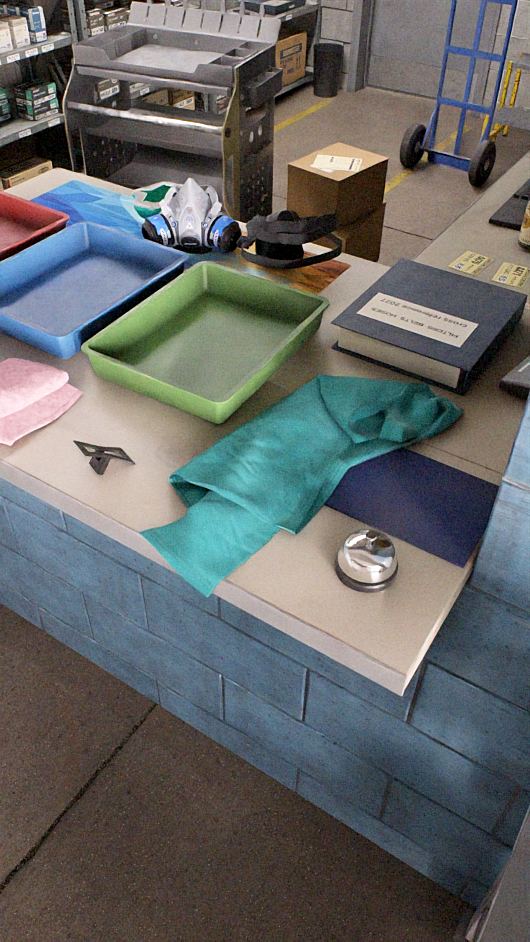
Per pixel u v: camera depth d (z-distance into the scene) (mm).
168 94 4508
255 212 3024
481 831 1386
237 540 1023
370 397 1239
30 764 1795
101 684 1955
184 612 1540
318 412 1211
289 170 3254
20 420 1191
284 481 1102
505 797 1275
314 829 1693
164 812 1716
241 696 1618
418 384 1257
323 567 998
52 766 1792
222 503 1058
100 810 1718
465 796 1344
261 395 1273
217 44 2839
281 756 1681
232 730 1747
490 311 1382
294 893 1595
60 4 4046
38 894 1587
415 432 1182
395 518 1062
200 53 2849
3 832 1679
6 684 1952
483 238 1844
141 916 1559
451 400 1270
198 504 1042
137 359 1340
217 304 1483
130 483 1111
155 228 1595
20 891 1591
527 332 1430
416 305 1393
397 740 1363
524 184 2038
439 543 1028
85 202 1833
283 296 1432
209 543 1014
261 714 1615
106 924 1548
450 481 1119
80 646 1983
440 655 1150
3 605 2136
